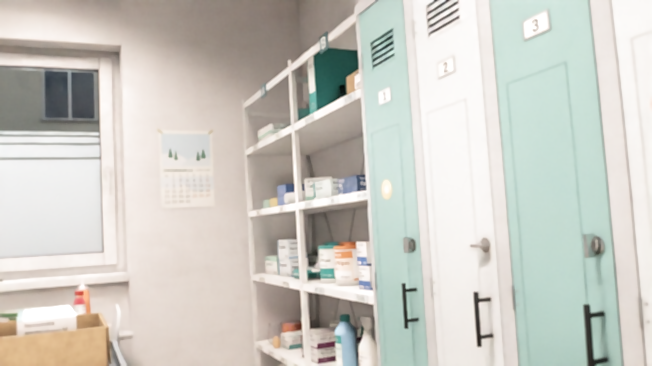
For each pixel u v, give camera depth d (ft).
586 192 3.330
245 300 10.879
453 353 4.548
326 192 8.021
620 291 3.129
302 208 8.278
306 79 8.718
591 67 3.275
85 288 9.001
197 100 10.860
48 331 4.241
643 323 3.000
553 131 3.552
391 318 5.433
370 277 6.890
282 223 11.324
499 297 4.044
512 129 3.886
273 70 11.547
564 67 3.458
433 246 4.775
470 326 4.346
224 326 10.671
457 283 4.485
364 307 9.482
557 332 3.553
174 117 10.654
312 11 11.219
